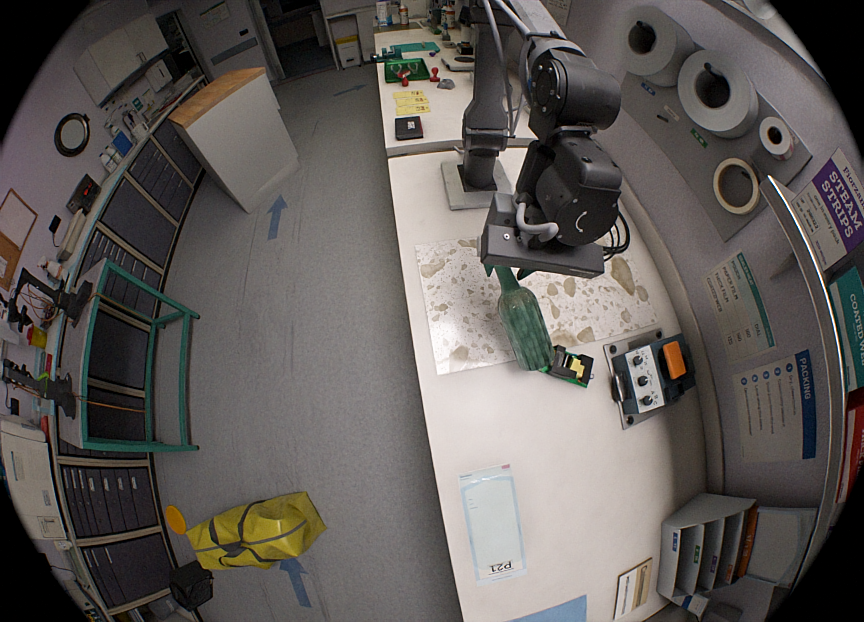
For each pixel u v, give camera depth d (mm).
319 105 2349
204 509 1007
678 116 300
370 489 1121
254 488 1094
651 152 428
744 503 170
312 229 1666
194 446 1117
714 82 171
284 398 1283
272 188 1807
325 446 1197
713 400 344
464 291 488
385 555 987
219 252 1649
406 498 1104
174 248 1699
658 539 288
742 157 195
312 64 3048
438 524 1051
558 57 133
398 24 1328
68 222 672
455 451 394
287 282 1529
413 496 1108
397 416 1251
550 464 378
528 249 224
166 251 1550
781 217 95
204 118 990
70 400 388
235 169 1424
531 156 208
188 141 1175
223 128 1148
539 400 418
